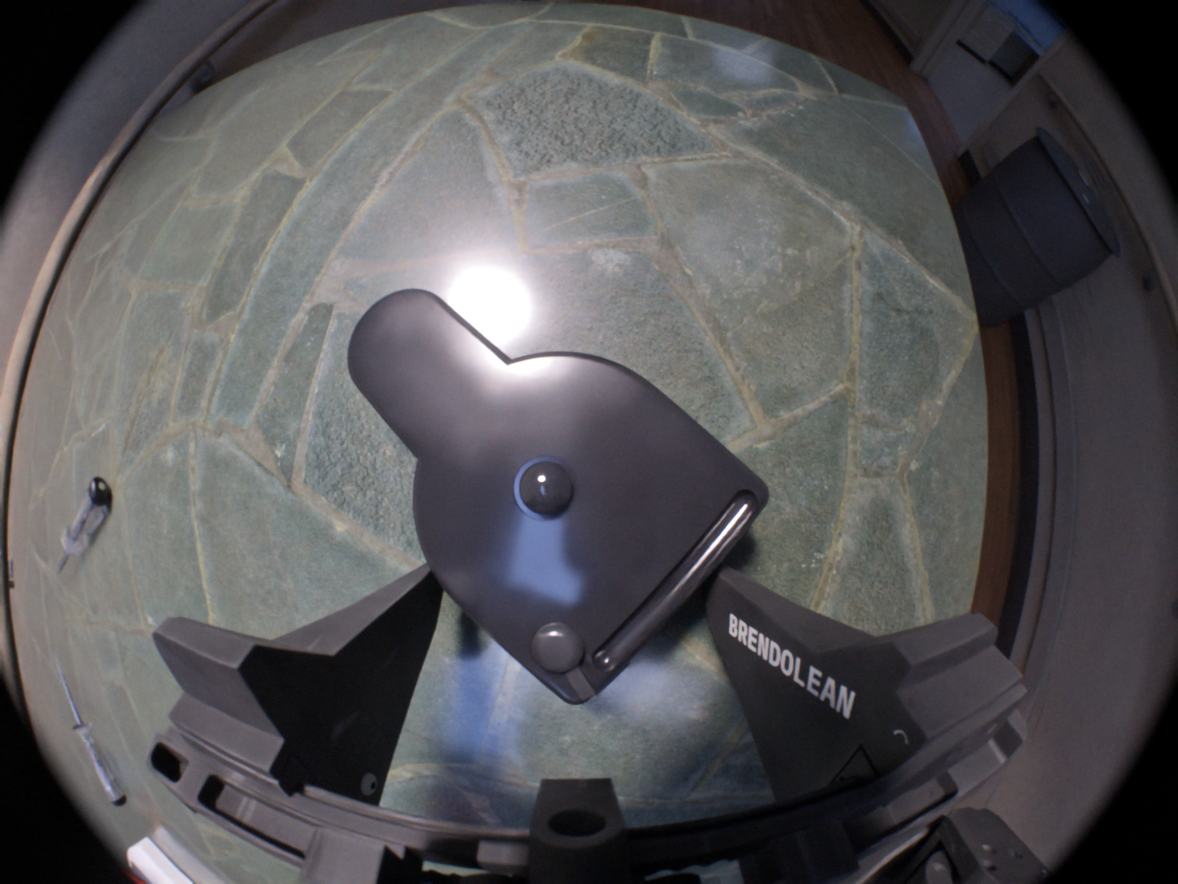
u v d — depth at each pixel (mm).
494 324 145
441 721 122
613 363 113
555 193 154
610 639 101
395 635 85
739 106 168
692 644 129
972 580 131
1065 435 750
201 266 151
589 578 102
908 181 166
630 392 111
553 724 123
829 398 143
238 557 129
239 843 96
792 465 138
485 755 121
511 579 103
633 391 111
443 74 171
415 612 96
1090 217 358
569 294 147
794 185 159
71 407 136
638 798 118
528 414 111
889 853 61
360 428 138
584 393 112
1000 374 1042
